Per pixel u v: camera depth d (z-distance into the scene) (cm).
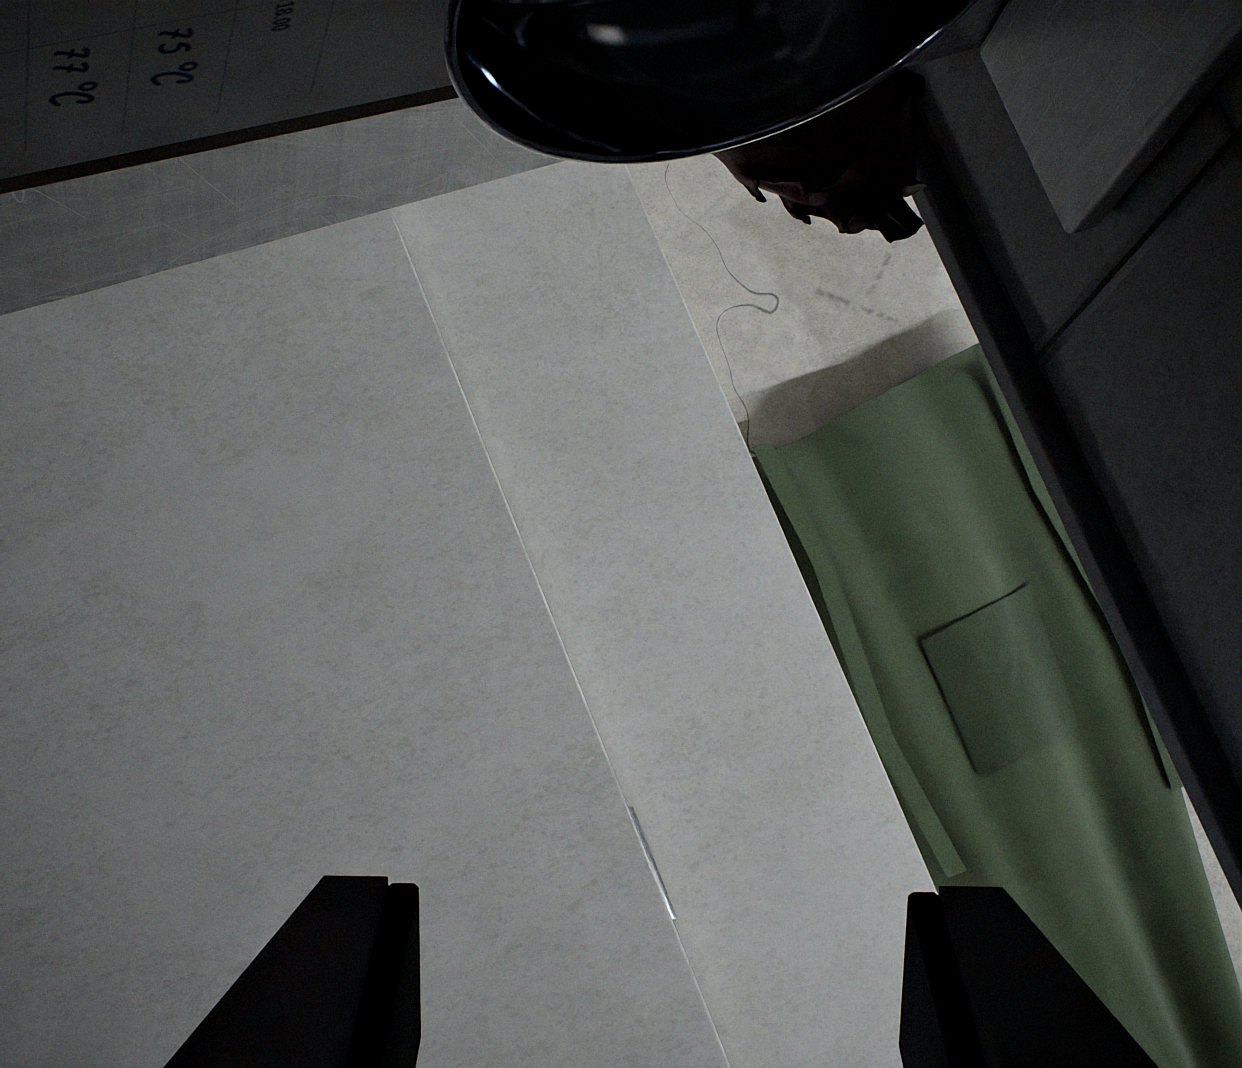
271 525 183.4
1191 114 76.2
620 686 187.9
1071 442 92.1
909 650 210.0
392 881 175.8
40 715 175.8
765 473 214.2
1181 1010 205.3
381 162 75.3
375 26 65.5
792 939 183.5
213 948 172.2
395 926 13.7
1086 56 77.8
